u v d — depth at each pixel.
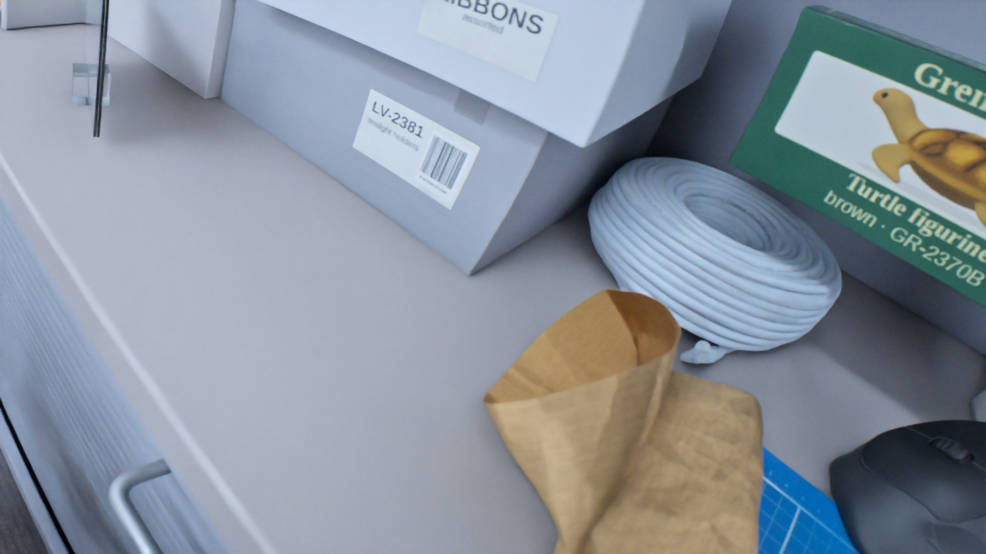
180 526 0.241
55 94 0.466
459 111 0.254
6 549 0.585
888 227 0.091
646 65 0.181
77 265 0.276
